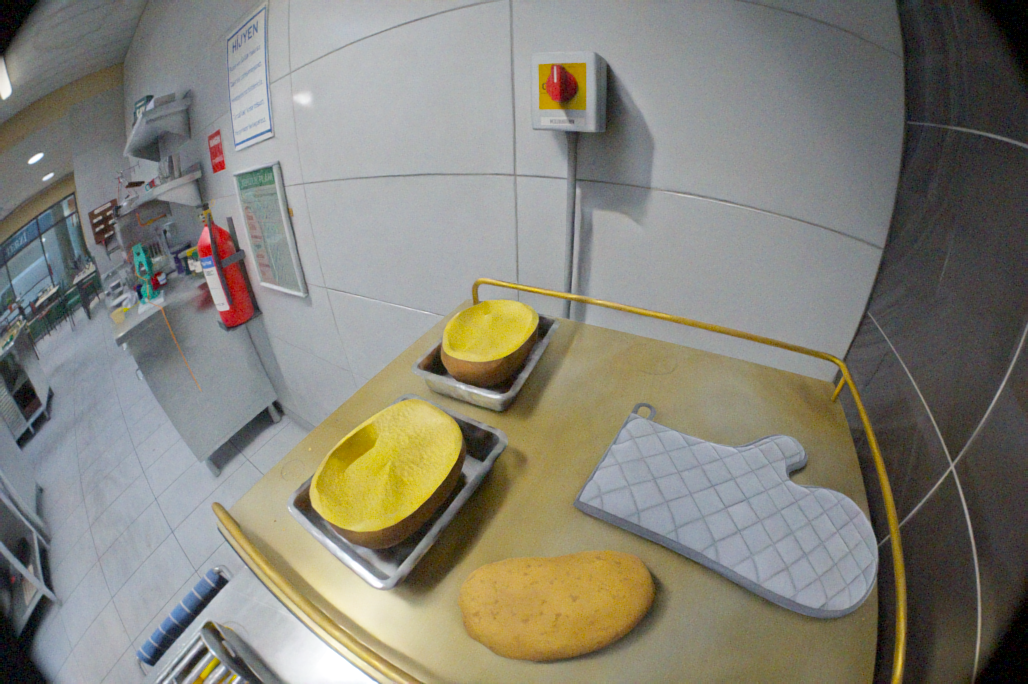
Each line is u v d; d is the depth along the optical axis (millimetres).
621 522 246
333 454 256
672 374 419
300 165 751
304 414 1562
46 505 658
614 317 599
